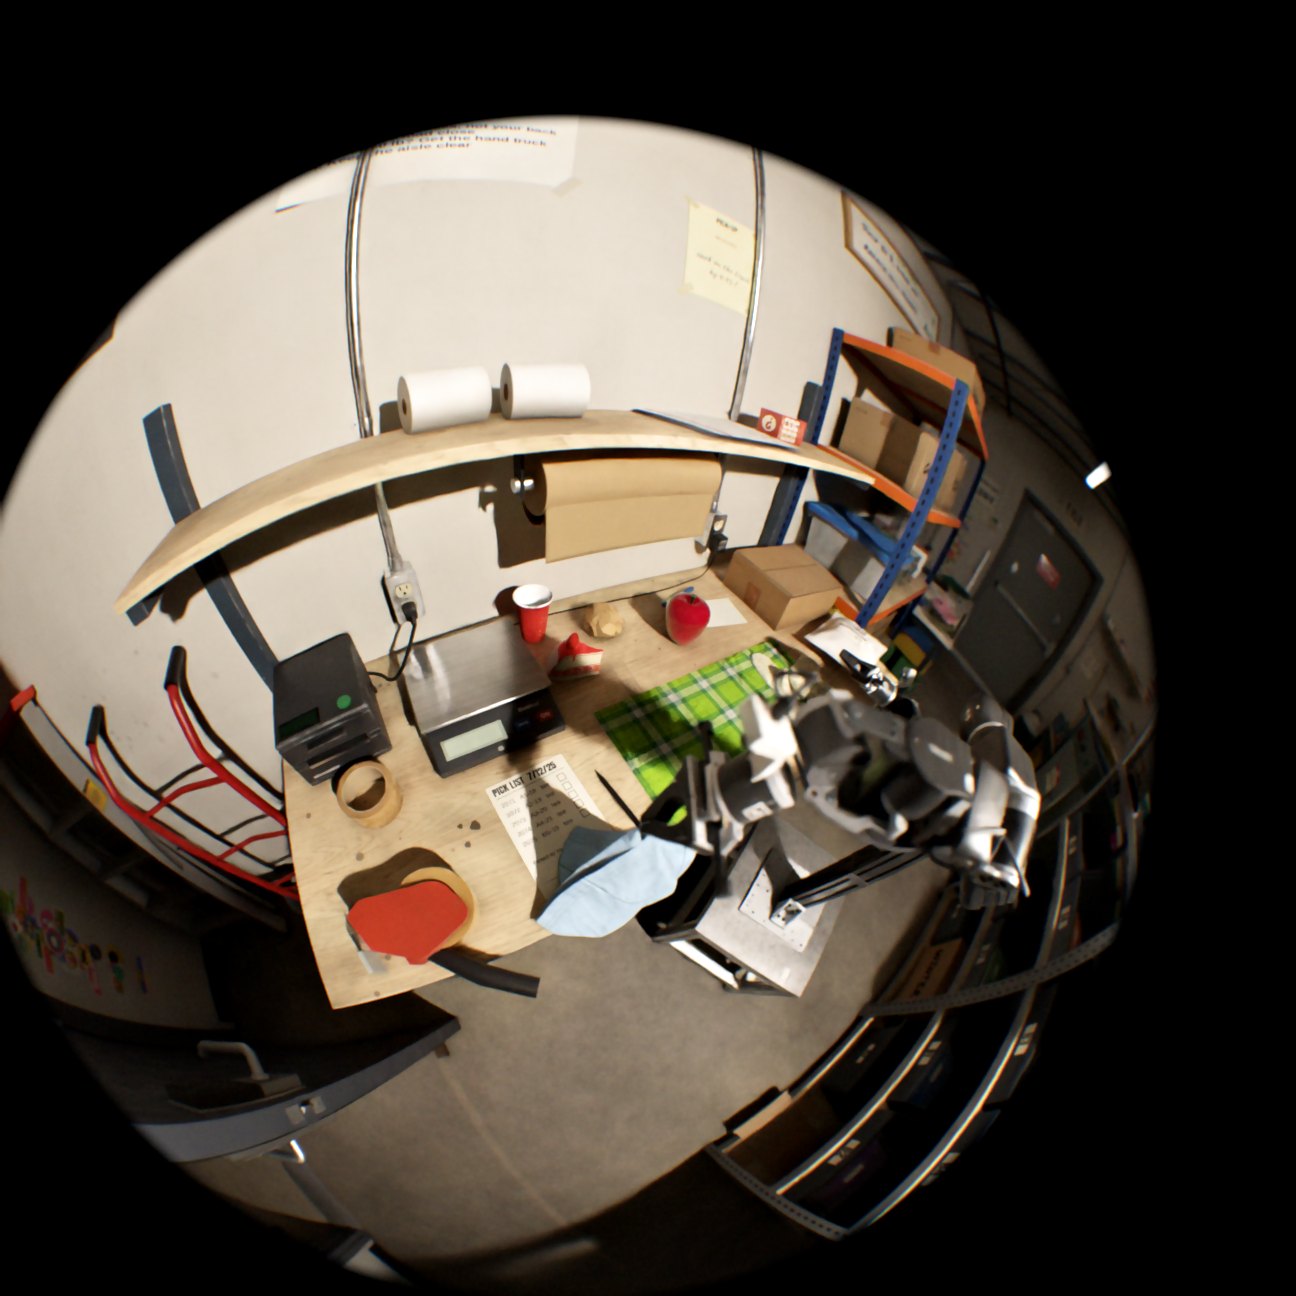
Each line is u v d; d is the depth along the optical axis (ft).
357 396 1.141
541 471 1.483
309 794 1.802
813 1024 2.937
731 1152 1.714
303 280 0.475
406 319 0.948
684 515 2.013
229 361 0.608
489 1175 1.772
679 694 2.345
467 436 1.070
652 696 2.322
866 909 3.858
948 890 3.475
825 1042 2.714
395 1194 1.227
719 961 3.680
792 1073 2.524
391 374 1.166
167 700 1.605
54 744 0.745
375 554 1.918
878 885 4.061
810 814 4.890
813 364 1.784
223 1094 0.340
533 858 1.691
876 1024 2.471
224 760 2.255
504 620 2.446
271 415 0.990
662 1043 3.069
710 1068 2.789
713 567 3.399
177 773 1.996
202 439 0.824
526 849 1.717
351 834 1.693
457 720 1.955
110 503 0.599
